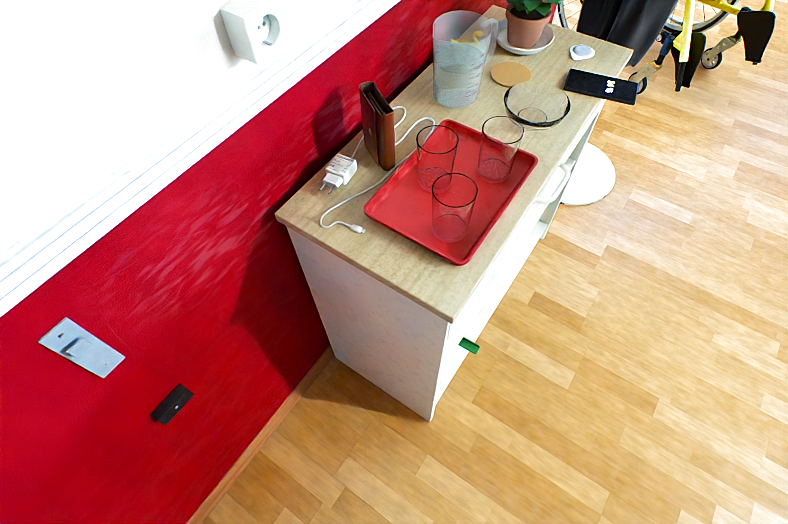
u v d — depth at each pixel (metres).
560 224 1.691
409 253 0.742
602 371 1.383
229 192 0.706
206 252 0.727
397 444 1.276
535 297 1.525
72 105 0.457
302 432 1.297
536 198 0.825
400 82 0.993
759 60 1.942
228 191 0.704
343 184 0.827
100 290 0.591
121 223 0.570
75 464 0.705
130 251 0.602
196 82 0.564
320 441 1.283
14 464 0.607
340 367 1.401
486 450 1.264
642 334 1.447
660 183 1.796
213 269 0.762
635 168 1.842
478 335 1.365
